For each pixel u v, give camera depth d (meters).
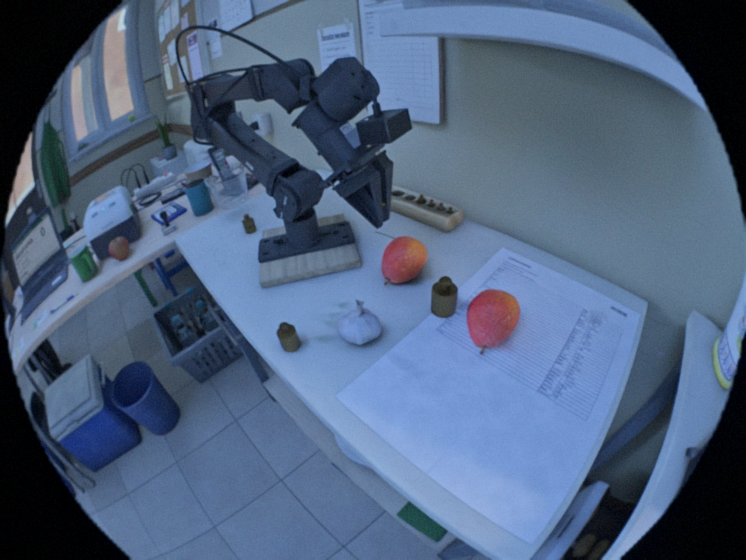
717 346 0.277
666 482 0.181
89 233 0.734
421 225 0.692
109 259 0.801
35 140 1.301
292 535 0.833
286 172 0.577
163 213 0.829
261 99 0.442
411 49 0.566
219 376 1.365
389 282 0.558
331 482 0.991
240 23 0.906
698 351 0.300
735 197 0.217
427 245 0.634
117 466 0.947
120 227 0.805
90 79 1.567
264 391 1.301
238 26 0.944
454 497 0.286
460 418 0.358
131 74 1.883
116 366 1.401
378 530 0.847
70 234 1.880
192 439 1.111
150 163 2.396
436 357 0.431
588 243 0.531
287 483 0.988
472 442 0.332
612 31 0.186
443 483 0.299
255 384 1.330
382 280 0.564
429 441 0.340
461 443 0.333
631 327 0.422
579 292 0.497
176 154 2.194
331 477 1.006
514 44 0.432
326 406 0.387
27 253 0.695
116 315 1.728
